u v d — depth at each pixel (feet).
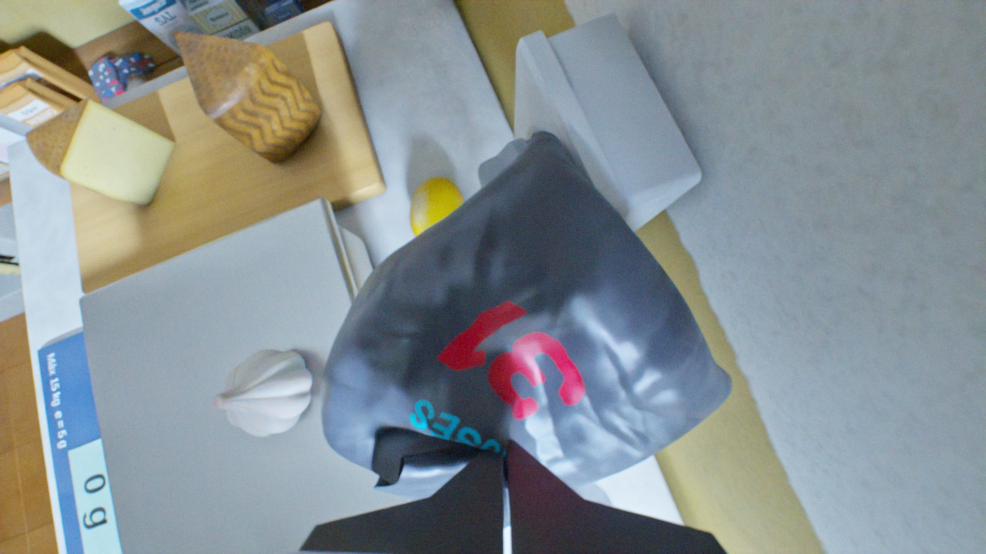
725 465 0.643
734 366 0.498
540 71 0.400
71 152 0.945
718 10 0.309
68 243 1.275
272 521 0.743
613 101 0.397
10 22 2.738
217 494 0.763
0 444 4.287
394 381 0.338
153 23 2.493
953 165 0.200
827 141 0.264
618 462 0.386
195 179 1.181
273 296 0.822
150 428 0.801
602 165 0.376
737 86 0.321
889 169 0.232
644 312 0.309
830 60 0.241
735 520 0.690
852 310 0.296
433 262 0.311
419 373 0.335
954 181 0.203
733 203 0.382
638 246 0.317
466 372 0.345
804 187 0.296
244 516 0.750
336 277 0.815
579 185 0.319
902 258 0.245
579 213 0.308
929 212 0.220
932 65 0.193
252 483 0.760
